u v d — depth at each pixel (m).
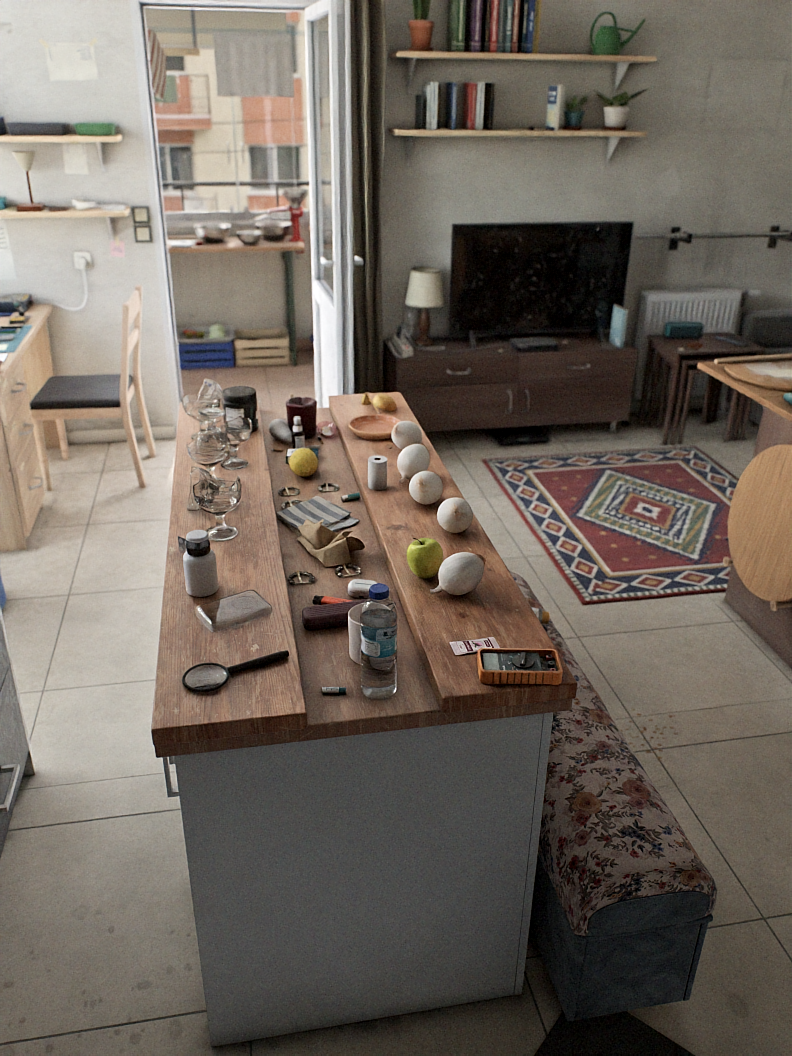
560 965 1.818
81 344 4.541
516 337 4.896
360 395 2.891
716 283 5.053
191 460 2.382
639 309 4.991
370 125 4.203
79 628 3.159
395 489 2.229
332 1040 1.814
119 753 2.578
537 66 4.373
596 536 3.837
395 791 1.586
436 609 1.725
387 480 2.279
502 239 4.525
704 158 4.727
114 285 4.447
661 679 2.931
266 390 5.599
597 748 1.962
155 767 2.528
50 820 2.342
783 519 2.888
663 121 4.603
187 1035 1.820
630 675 2.949
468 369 4.577
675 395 5.171
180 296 6.124
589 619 3.254
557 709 1.552
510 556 3.679
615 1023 1.851
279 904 1.654
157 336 4.596
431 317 4.826
